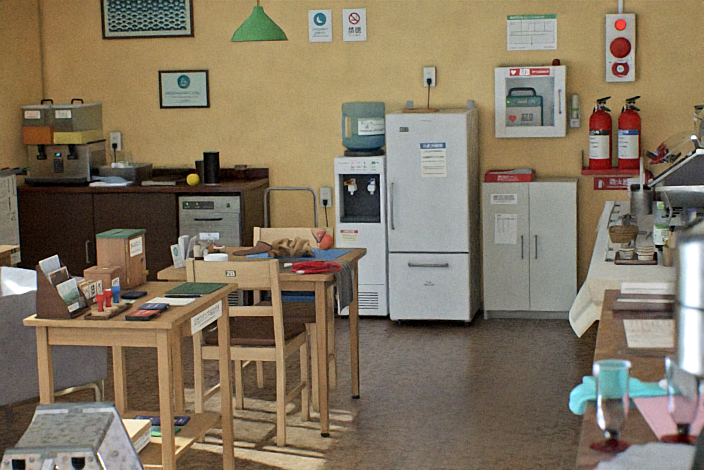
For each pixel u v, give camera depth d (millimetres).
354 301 6539
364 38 8616
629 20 8215
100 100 9038
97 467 3195
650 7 8238
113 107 9026
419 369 7171
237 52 8802
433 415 6279
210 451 5806
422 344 7763
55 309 4586
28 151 8759
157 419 5171
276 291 5752
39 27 9035
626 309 3470
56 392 5698
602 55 8334
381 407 6440
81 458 3278
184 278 5959
